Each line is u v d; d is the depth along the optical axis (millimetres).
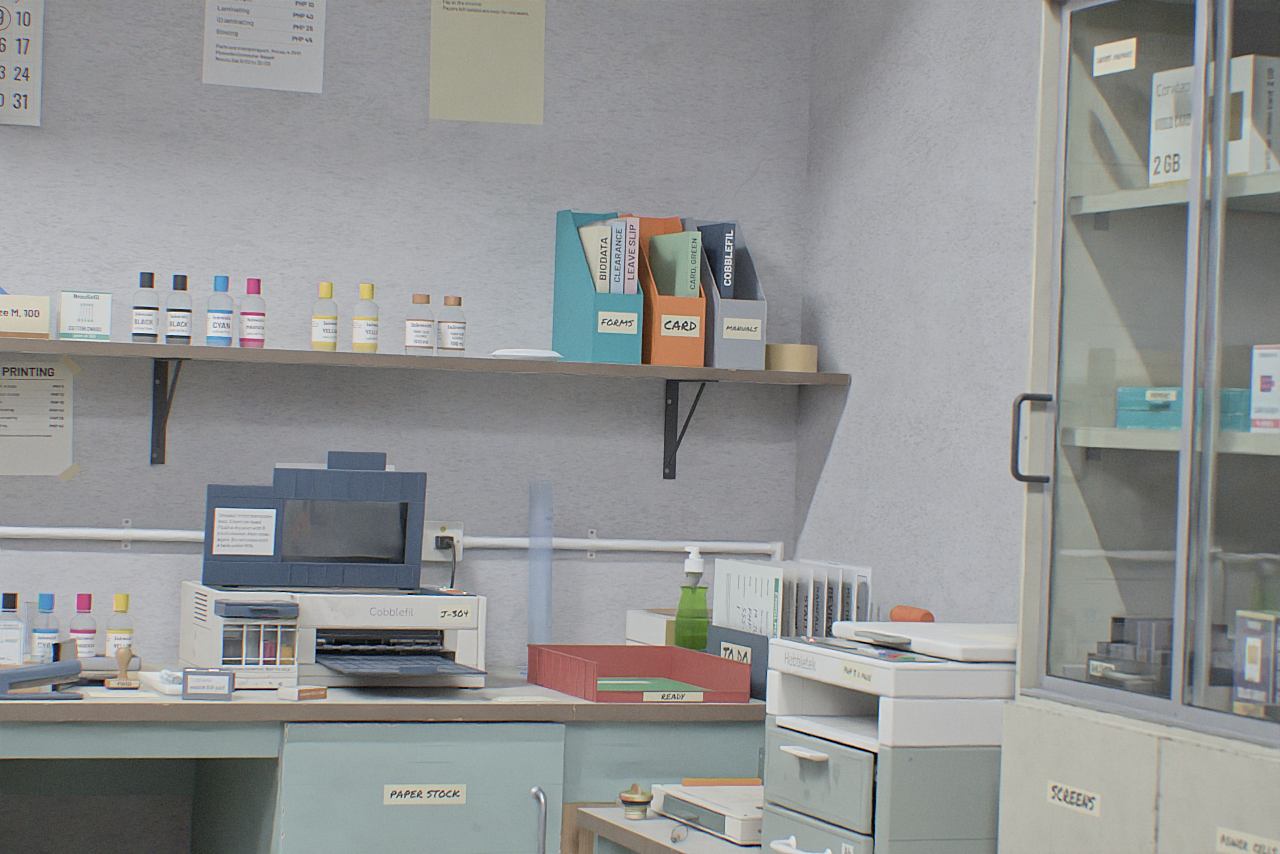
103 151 5065
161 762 5086
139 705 4426
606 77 5371
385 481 4973
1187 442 3339
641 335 5151
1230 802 3183
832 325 5371
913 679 3771
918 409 5021
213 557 4891
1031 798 3608
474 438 5295
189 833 5131
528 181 5323
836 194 5374
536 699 4688
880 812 3779
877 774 3792
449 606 4820
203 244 5125
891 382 5126
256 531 4909
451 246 5276
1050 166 3692
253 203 5154
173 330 4956
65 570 5052
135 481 5091
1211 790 3220
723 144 5450
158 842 5113
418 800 4585
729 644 4964
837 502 5324
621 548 5372
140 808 5101
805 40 5502
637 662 5073
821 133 5447
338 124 5204
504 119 5305
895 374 5112
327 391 5203
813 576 4875
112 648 4920
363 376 5225
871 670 3818
